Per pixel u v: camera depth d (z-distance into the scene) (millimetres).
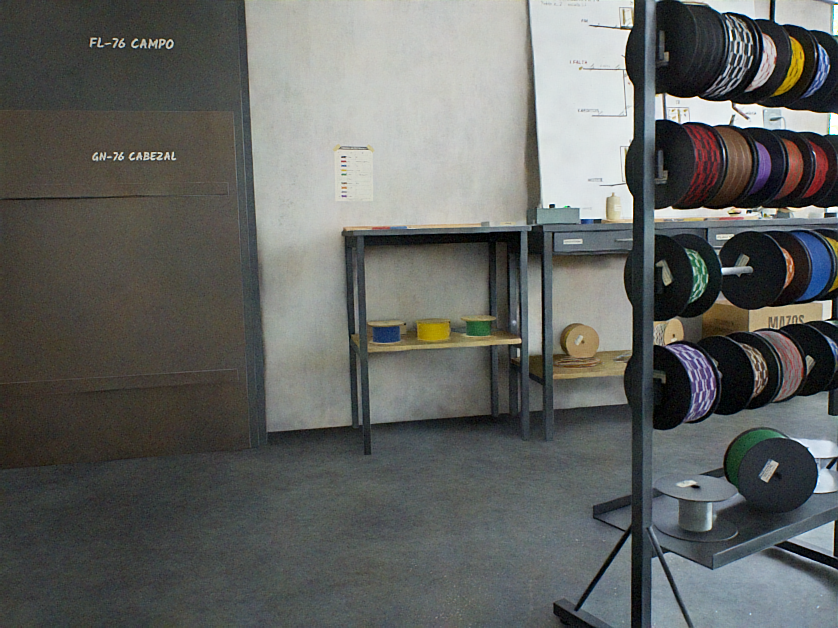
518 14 2915
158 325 2584
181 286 2597
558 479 2243
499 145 2954
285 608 1509
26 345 2499
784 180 1266
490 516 1966
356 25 2793
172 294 2592
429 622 1439
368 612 1483
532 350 3074
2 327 2483
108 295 2549
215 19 2628
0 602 1567
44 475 2420
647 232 1174
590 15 2936
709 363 1222
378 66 2825
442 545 1792
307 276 2853
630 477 2243
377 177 2868
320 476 2332
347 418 2944
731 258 1370
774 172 1268
